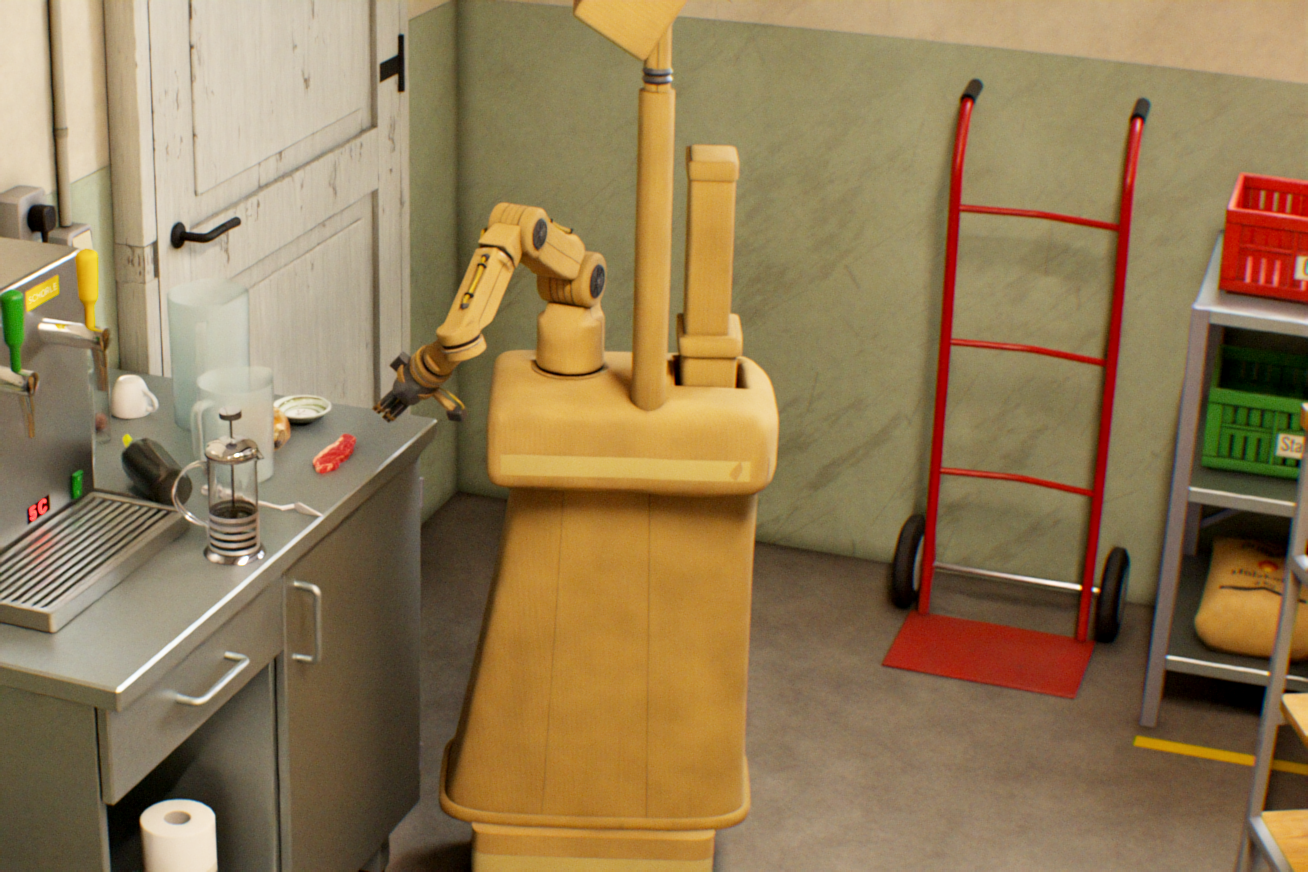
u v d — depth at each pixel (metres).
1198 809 4.249
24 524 3.371
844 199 5.081
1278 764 4.385
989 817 4.266
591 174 5.327
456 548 5.447
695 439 3.573
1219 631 4.466
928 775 4.420
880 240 5.075
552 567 3.751
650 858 3.847
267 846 3.631
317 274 4.738
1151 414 4.924
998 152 4.891
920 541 5.037
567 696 3.810
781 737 4.581
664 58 3.400
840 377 5.221
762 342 5.277
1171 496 4.381
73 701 3.041
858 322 5.160
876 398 5.199
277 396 3.958
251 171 4.427
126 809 3.732
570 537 3.727
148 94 4.008
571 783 3.855
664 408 3.586
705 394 3.626
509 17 5.288
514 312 5.529
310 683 3.603
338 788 3.762
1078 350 4.953
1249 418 4.624
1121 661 4.821
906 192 5.012
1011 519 5.147
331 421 3.848
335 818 3.769
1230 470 4.425
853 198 5.071
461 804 3.913
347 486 3.597
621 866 3.857
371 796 3.895
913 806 4.316
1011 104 4.844
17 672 3.065
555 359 3.698
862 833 4.235
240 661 3.296
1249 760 4.407
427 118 5.264
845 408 5.240
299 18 4.502
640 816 3.860
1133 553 5.042
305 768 3.632
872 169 5.030
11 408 3.296
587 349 3.689
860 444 5.252
